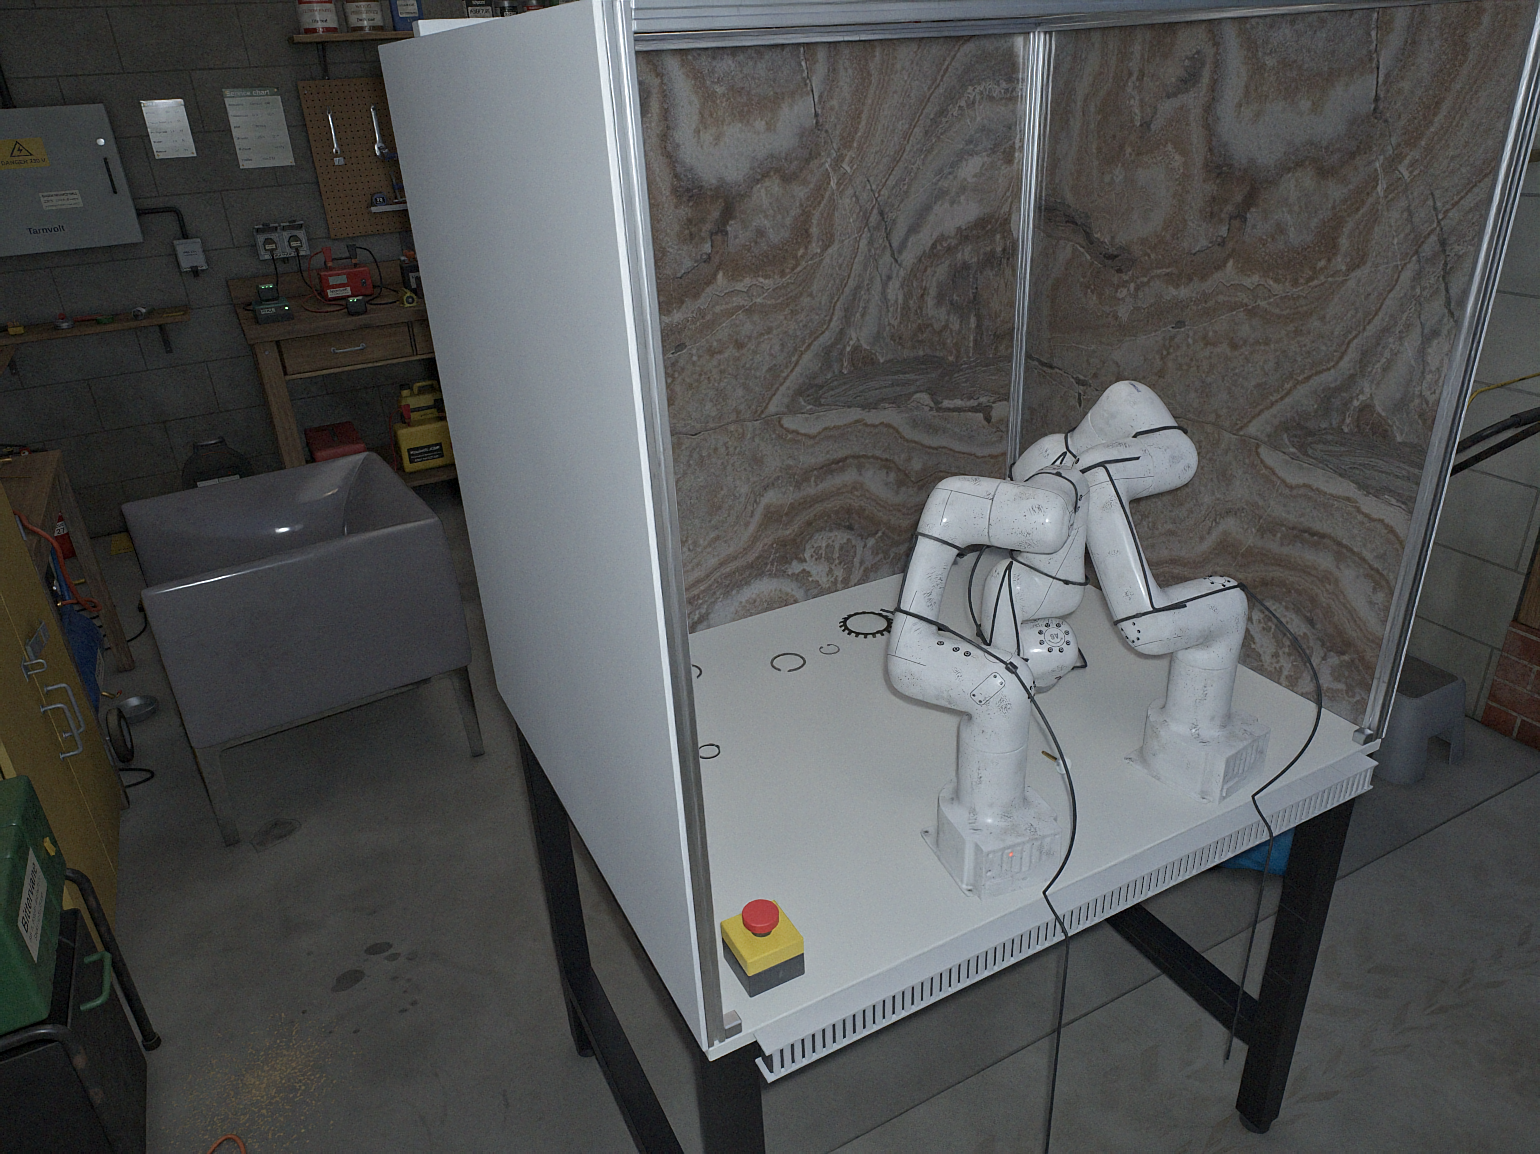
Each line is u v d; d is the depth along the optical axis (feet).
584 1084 6.549
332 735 10.202
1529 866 7.832
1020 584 4.353
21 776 5.952
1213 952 7.245
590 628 3.491
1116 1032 6.699
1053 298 6.105
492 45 2.880
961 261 6.033
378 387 16.149
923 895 4.124
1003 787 4.046
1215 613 4.284
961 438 6.515
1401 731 8.653
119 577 13.803
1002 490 4.045
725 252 5.350
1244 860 7.806
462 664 9.305
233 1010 7.213
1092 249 5.746
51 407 14.277
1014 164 5.956
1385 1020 6.680
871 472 6.291
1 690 6.489
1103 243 5.666
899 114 5.514
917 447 6.382
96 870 7.584
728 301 5.456
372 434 16.364
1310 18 4.368
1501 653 9.123
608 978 7.303
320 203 14.874
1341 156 4.392
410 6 13.926
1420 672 8.933
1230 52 4.728
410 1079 6.645
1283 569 5.144
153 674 11.449
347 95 14.476
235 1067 6.792
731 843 4.454
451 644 9.167
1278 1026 5.643
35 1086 5.430
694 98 4.992
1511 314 8.429
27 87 12.941
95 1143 5.707
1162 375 5.524
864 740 5.077
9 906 5.080
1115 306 5.698
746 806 4.671
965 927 3.963
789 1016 3.646
